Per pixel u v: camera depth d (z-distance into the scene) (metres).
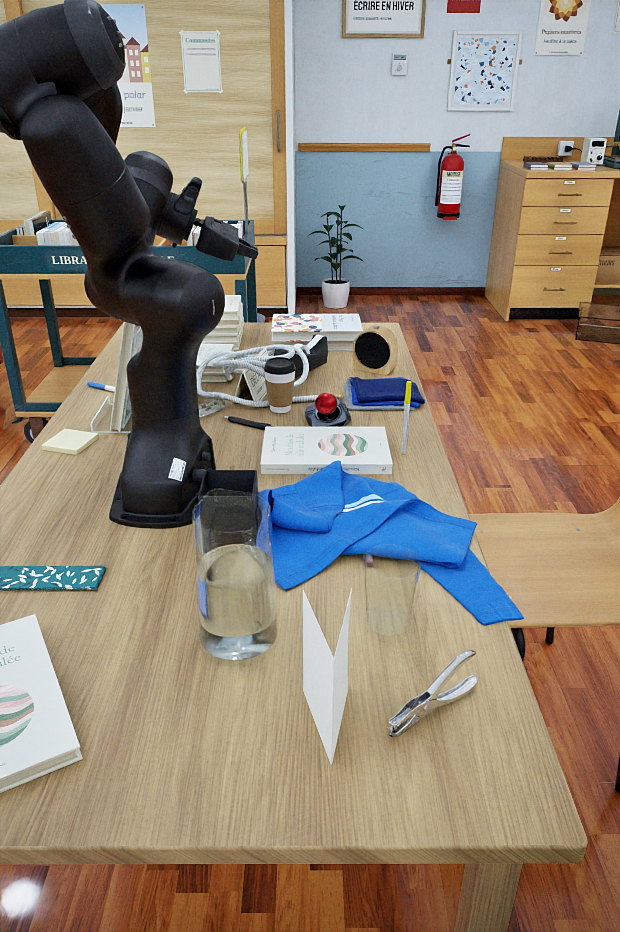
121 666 0.859
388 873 1.397
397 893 1.363
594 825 1.488
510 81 4.464
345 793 0.707
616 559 1.555
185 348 1.078
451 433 3.125
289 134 4.064
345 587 0.993
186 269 1.022
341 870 1.402
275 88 4.025
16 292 4.496
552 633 1.943
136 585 0.995
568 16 4.303
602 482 2.750
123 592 0.982
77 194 0.910
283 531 1.088
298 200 4.803
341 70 4.440
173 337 1.050
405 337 4.277
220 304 1.042
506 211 4.543
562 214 4.235
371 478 1.257
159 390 1.116
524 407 3.373
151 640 0.898
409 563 1.042
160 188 1.279
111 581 1.003
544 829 0.674
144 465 1.132
